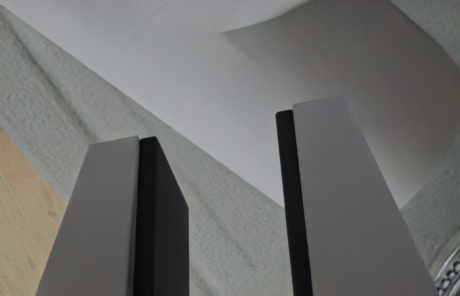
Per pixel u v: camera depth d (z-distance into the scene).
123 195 0.089
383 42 0.129
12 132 0.237
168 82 0.124
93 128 0.232
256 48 0.121
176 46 0.120
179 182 0.237
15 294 1.382
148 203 0.089
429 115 0.131
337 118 0.089
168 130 0.225
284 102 0.124
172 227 0.094
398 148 0.129
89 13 0.119
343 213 0.080
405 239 0.076
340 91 0.125
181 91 0.125
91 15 0.119
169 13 0.116
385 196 0.080
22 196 1.218
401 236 0.077
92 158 0.094
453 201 0.223
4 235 1.285
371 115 0.127
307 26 0.123
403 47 0.131
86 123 0.231
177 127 0.135
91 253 0.084
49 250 1.289
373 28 0.128
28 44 0.216
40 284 0.083
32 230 1.265
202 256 0.256
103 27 0.120
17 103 0.228
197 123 0.130
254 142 0.129
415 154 0.130
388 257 0.075
